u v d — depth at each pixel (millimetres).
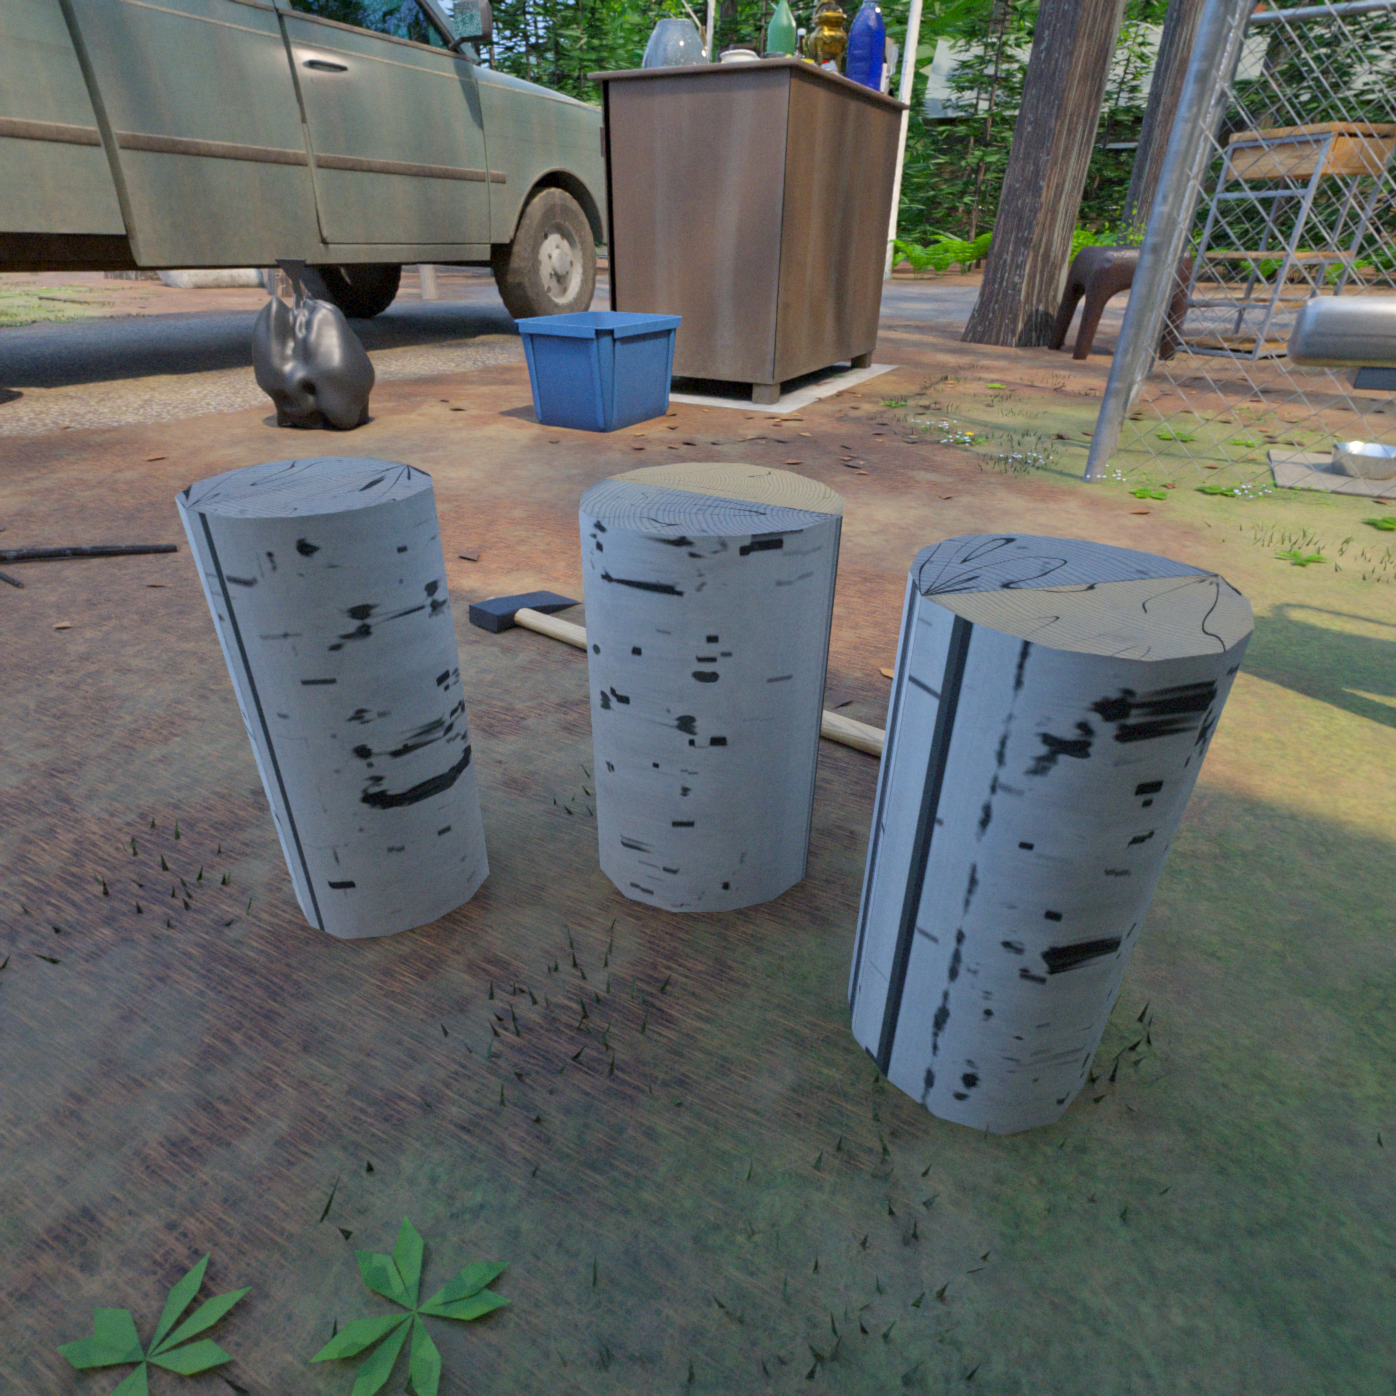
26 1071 653
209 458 2343
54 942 768
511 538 1780
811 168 2971
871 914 619
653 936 777
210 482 652
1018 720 460
